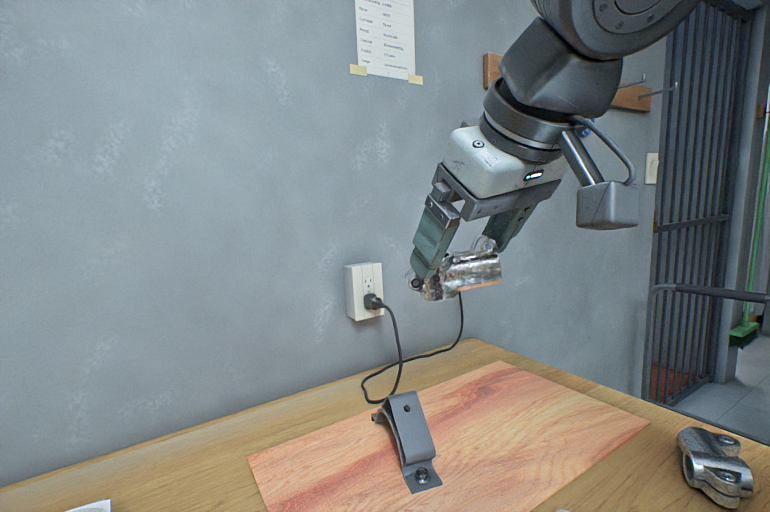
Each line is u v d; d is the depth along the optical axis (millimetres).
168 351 642
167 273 627
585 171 215
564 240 1199
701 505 442
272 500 486
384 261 850
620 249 1388
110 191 573
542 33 219
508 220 347
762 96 1953
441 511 452
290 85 694
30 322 543
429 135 873
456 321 992
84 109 546
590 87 208
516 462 528
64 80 530
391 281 867
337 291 797
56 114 530
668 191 2301
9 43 498
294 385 771
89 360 585
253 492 506
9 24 495
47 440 570
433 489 487
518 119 227
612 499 458
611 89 209
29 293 539
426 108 859
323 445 593
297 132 711
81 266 566
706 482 449
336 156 759
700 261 1943
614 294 1405
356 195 793
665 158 1614
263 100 673
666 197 2314
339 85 744
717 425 1239
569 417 626
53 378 565
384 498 478
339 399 739
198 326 662
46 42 516
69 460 587
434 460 542
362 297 779
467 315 1010
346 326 819
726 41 1984
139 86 576
